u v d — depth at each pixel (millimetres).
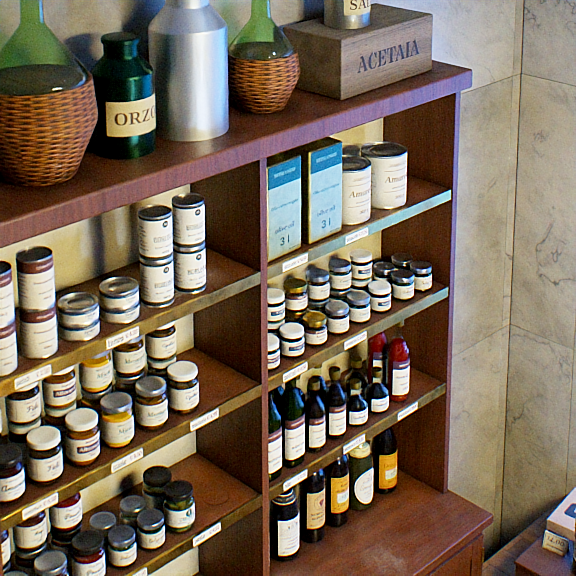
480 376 4064
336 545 3288
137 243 2847
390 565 3207
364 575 3170
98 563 2603
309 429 3081
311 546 3285
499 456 4242
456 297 3882
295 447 3023
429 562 3219
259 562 2983
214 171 2584
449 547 3278
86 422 2527
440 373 3436
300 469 3028
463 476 4091
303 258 2893
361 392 3315
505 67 3868
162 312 2597
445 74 3161
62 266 2698
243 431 2943
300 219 2898
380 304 3192
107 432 2594
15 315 2589
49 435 2483
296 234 2895
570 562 3488
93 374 2622
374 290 3189
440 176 3314
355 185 3035
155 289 2607
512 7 3840
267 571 2990
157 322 2584
